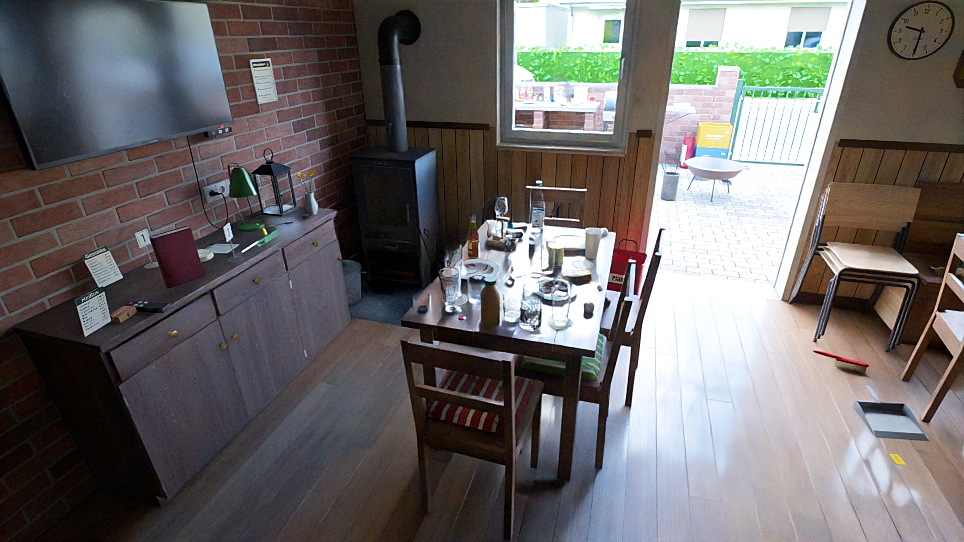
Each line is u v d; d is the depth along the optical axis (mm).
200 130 2344
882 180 3045
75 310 1844
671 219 5106
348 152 3722
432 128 3775
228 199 2658
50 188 1822
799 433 2373
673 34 3039
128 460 1935
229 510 2024
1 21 1559
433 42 3494
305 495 2089
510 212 3883
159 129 2139
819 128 3186
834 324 3249
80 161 1910
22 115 1647
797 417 2472
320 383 2764
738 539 1881
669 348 3029
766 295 3617
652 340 3110
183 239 1993
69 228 1902
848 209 3033
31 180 1758
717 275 3923
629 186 3524
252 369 2371
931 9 2613
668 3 2982
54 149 1754
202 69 2312
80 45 1793
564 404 1967
